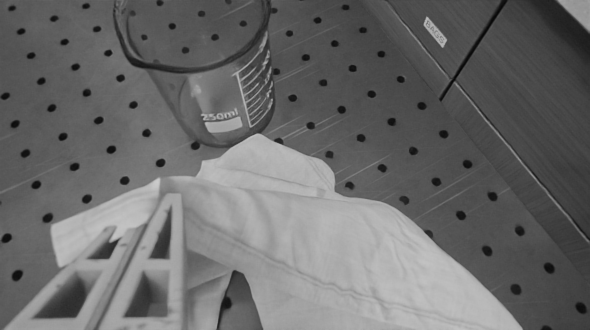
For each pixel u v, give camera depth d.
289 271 0.169
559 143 0.328
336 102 0.280
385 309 0.211
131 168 0.263
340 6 0.312
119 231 0.102
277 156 0.246
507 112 0.364
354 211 0.206
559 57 0.291
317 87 0.285
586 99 0.288
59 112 0.279
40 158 0.266
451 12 0.369
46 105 0.281
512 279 0.236
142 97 0.283
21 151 0.268
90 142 0.270
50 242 0.246
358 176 0.260
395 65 0.291
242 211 0.150
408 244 0.223
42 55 0.297
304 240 0.176
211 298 0.223
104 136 0.272
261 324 0.227
